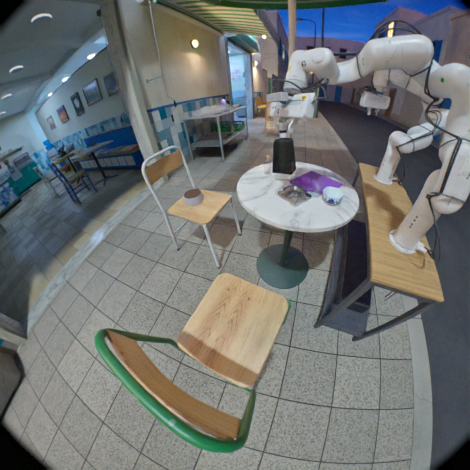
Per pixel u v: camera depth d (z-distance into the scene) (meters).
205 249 1.433
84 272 1.273
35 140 4.047
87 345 0.802
